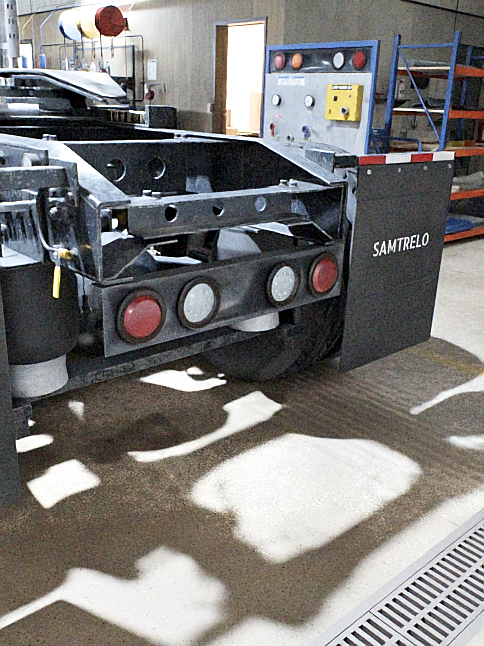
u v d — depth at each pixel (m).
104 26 9.499
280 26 7.475
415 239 2.446
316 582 1.698
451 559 1.805
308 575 1.722
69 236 1.485
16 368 1.708
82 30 10.029
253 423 2.520
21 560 1.737
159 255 2.644
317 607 1.614
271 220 1.783
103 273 1.480
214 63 8.430
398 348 2.584
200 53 8.613
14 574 1.685
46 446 2.300
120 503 1.995
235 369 2.836
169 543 1.825
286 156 1.968
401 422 2.573
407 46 5.383
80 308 1.922
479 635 1.547
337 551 1.818
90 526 1.884
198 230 1.614
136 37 9.613
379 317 2.425
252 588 1.668
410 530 1.920
